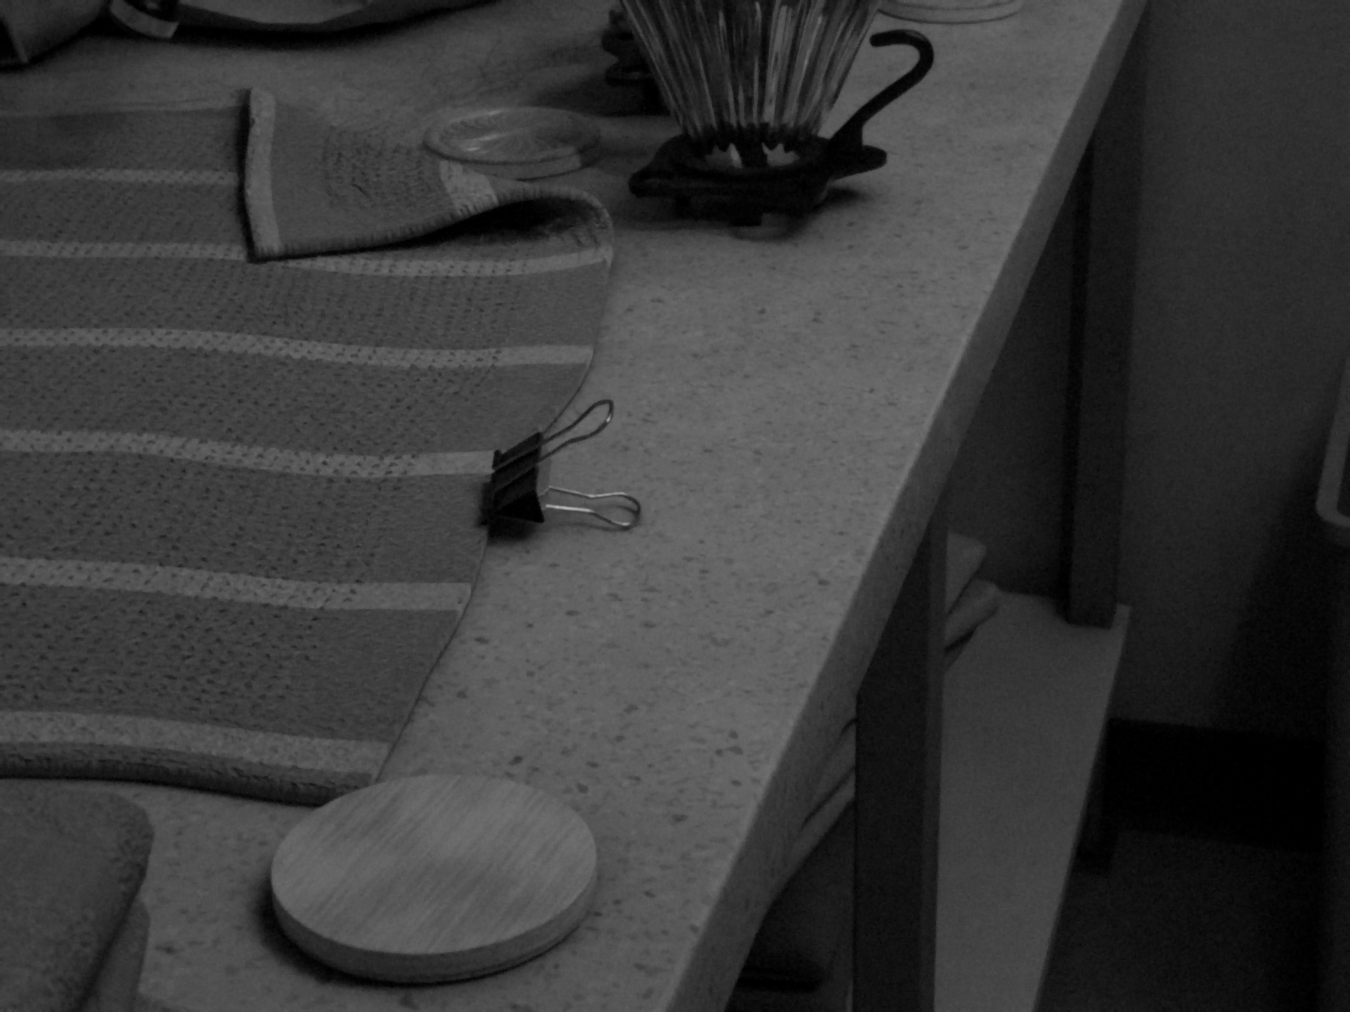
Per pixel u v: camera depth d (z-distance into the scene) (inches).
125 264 39.54
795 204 40.02
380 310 37.69
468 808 25.22
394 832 24.86
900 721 48.44
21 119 46.04
